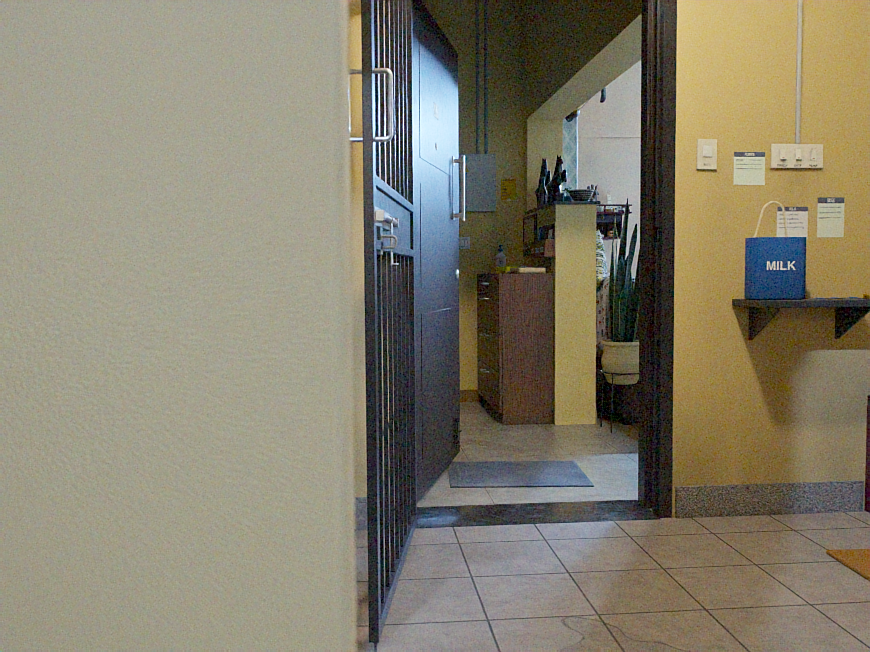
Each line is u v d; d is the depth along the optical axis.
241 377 0.312
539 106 5.084
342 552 0.320
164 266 0.307
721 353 2.928
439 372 3.481
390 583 2.188
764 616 2.096
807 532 2.768
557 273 4.727
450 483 3.436
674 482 2.940
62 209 0.302
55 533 0.309
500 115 5.561
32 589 0.309
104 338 0.306
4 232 0.301
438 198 3.442
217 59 0.304
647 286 3.014
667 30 2.841
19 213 0.301
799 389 2.964
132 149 0.303
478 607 2.166
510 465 3.751
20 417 0.305
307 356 0.314
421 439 3.163
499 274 4.725
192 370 0.310
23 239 0.301
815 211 2.931
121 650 0.314
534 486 3.382
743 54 2.872
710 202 2.892
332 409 0.316
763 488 2.961
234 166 0.307
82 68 0.300
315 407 0.315
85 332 0.305
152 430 0.310
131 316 0.307
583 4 4.076
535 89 5.191
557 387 4.766
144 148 0.304
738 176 2.895
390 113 1.857
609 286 4.565
